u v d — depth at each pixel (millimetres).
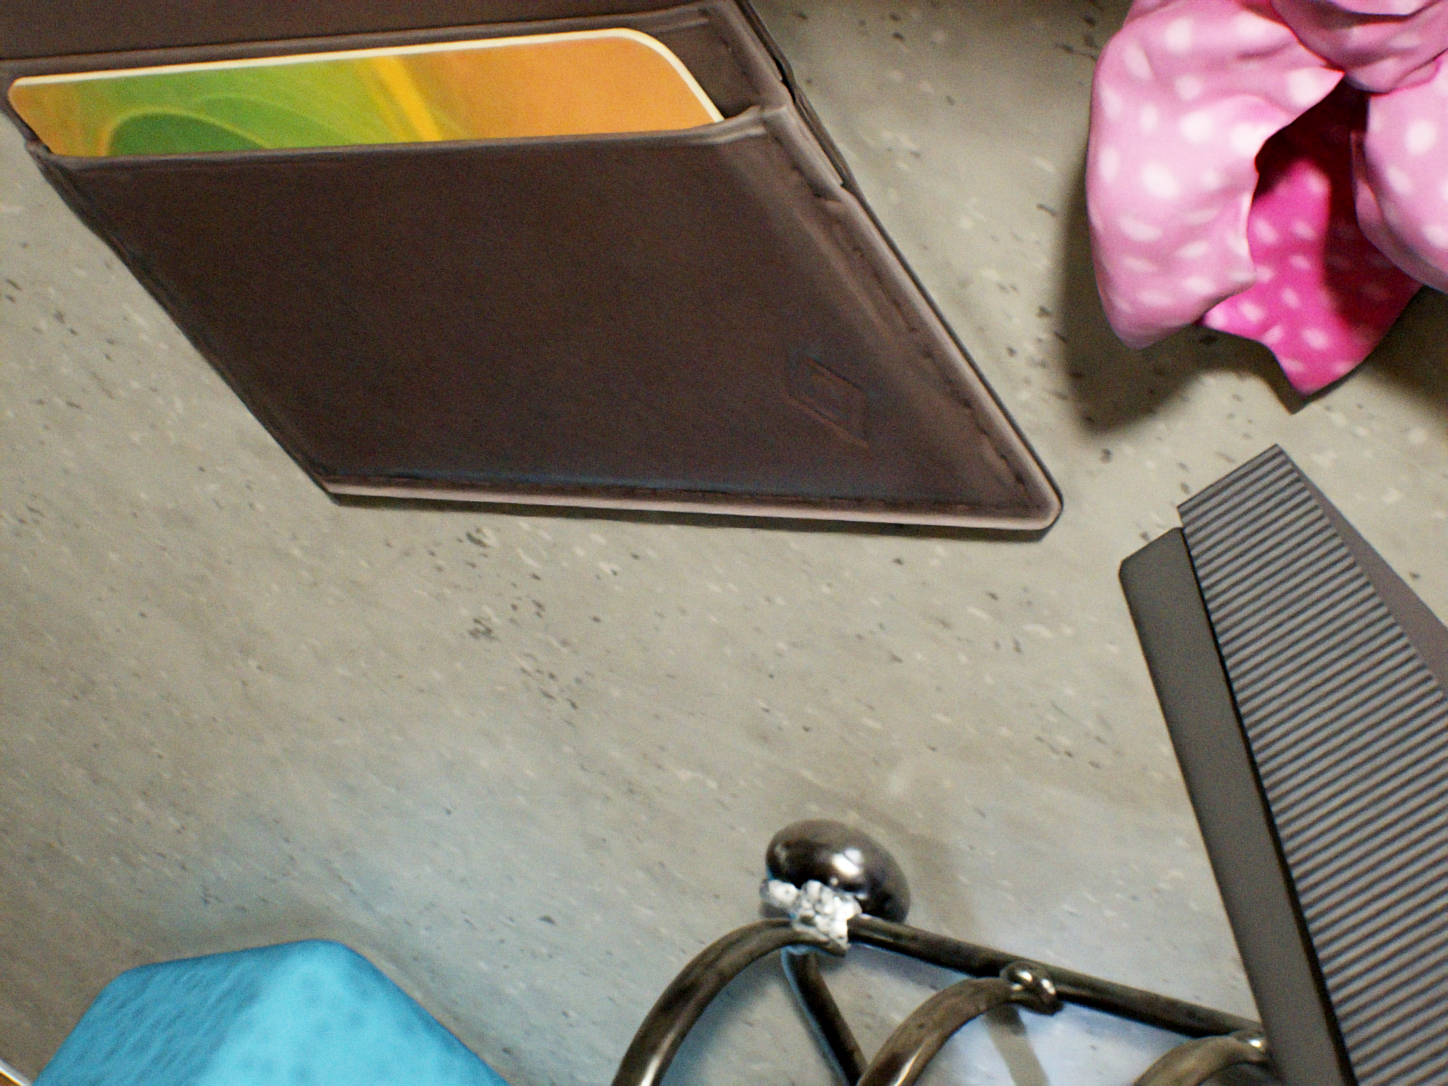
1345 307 269
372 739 429
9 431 415
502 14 295
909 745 363
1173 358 291
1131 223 242
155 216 346
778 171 290
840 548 340
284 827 465
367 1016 477
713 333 313
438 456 358
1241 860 76
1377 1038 69
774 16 284
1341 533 80
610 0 286
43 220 372
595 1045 467
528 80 297
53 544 433
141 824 490
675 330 316
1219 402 292
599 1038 465
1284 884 75
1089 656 332
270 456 386
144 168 340
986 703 349
